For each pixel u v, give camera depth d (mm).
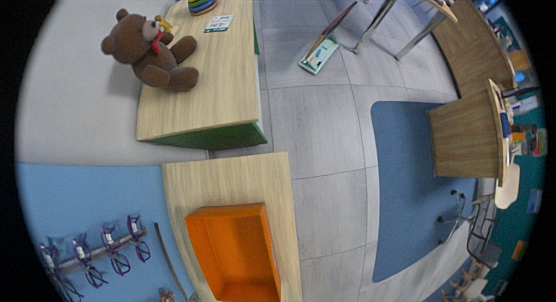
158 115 328
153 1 274
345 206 907
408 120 964
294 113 962
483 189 882
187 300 277
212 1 337
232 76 336
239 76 336
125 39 128
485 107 343
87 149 153
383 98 978
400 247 864
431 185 913
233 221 398
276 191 410
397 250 862
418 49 1047
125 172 255
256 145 919
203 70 338
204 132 399
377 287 823
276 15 1048
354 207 906
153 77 227
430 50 1057
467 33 467
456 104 623
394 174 925
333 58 1004
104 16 107
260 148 941
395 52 1027
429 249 845
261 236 394
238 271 380
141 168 318
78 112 122
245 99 330
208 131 395
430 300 710
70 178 87
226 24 352
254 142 752
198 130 366
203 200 406
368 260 861
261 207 356
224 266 382
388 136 951
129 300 99
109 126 227
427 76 1013
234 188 410
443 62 1049
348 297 821
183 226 396
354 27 1044
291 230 399
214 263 362
